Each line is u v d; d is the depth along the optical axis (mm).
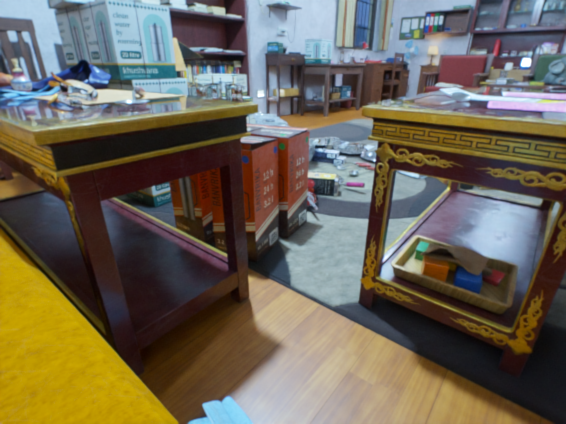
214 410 632
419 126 720
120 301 693
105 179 601
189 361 825
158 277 955
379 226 881
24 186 2003
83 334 332
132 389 277
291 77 4770
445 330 916
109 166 601
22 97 856
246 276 1013
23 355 296
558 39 5545
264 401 728
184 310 845
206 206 1281
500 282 924
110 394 265
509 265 960
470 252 921
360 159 2585
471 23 5989
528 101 820
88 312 805
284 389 755
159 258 1049
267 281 1133
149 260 1038
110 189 613
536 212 1394
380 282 939
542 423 684
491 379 772
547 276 668
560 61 2569
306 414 701
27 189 1955
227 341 886
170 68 1572
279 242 1367
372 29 6602
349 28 5389
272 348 865
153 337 789
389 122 759
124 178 629
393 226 1509
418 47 6965
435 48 6597
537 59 4219
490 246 1128
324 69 4553
